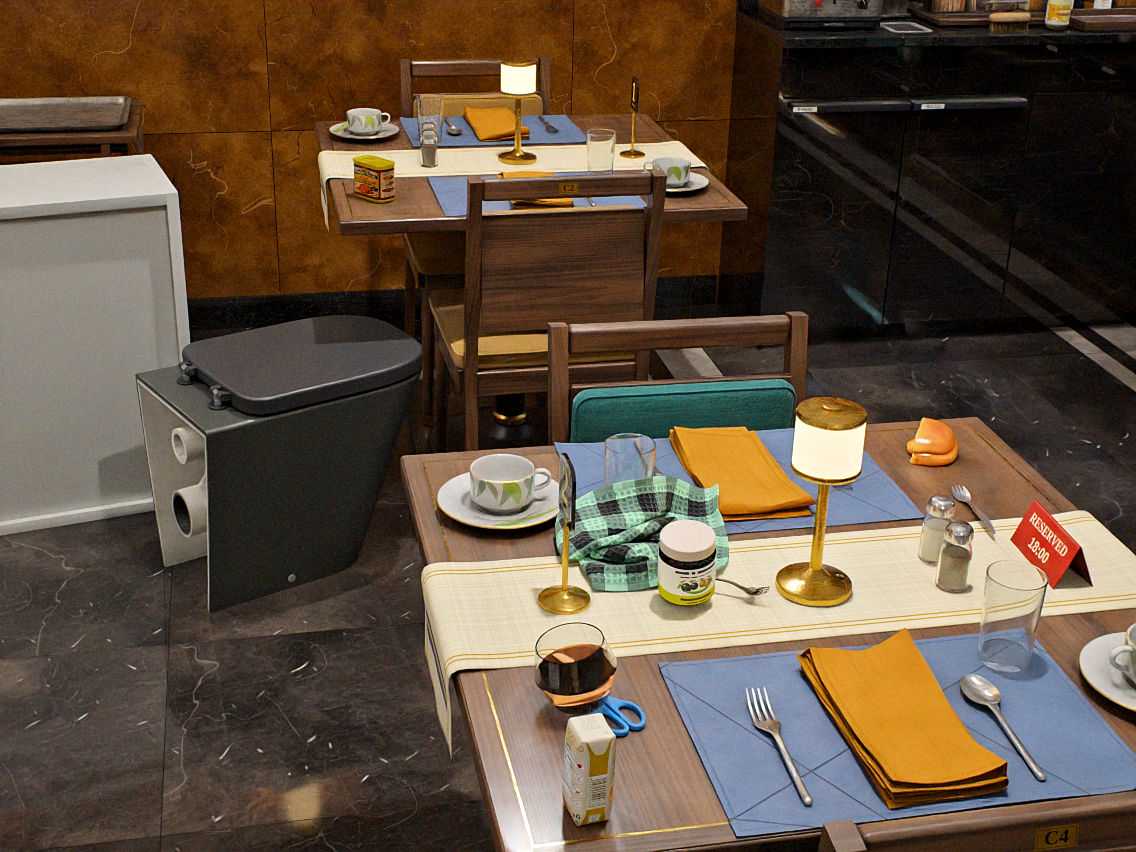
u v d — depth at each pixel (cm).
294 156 456.7
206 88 443.3
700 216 340.5
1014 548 200.8
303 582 334.6
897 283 468.1
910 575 193.7
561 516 199.6
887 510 209.3
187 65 439.6
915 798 152.0
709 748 159.5
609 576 188.3
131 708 291.4
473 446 337.6
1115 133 462.5
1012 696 169.6
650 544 194.9
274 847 256.6
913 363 461.1
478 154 376.7
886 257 463.7
